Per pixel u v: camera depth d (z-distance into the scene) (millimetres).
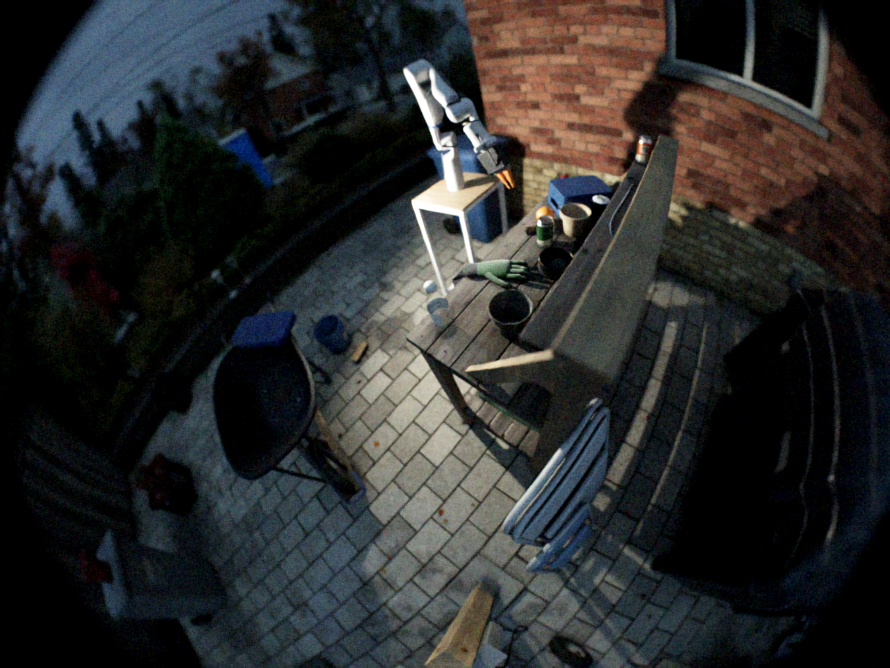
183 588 549
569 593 815
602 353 319
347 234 3314
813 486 198
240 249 2864
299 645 655
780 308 725
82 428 1171
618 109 1341
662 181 562
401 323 2147
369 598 927
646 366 1488
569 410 471
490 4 1181
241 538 1151
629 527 953
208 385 2163
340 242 3250
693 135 1095
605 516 1031
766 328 832
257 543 1136
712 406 1184
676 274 1878
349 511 1290
